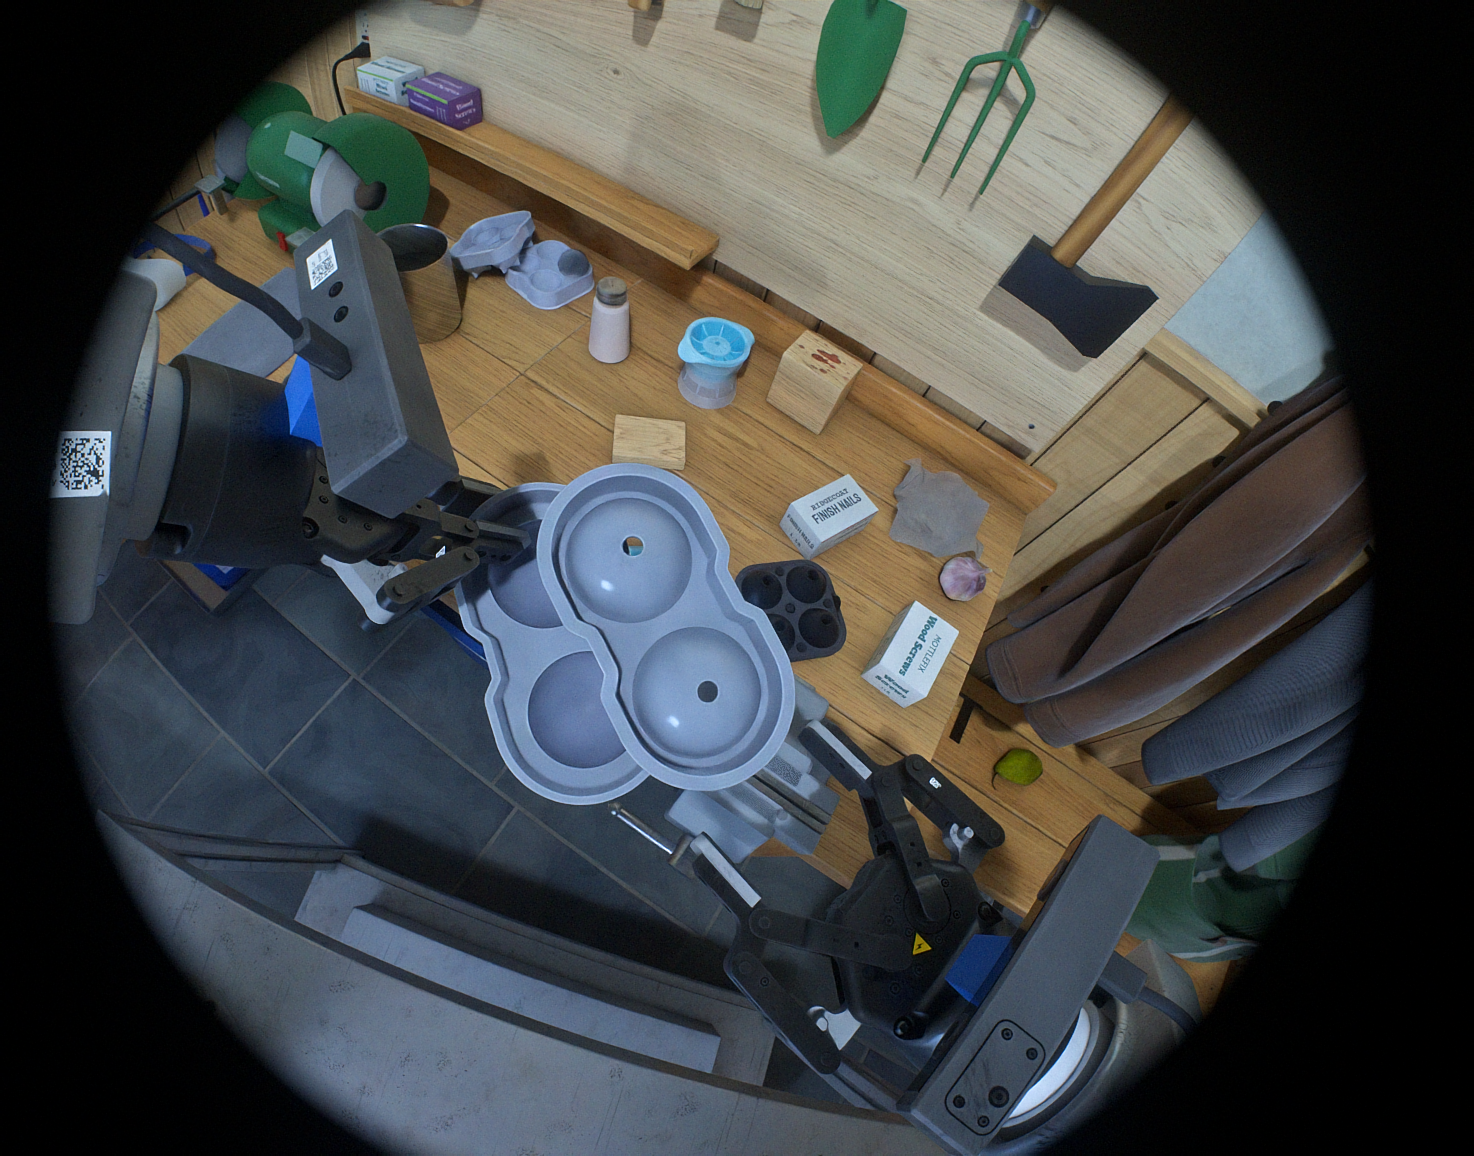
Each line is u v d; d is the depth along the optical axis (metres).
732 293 0.807
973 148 0.509
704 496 0.715
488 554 0.299
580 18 0.599
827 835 0.562
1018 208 0.527
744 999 1.112
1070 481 0.756
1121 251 0.501
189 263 0.124
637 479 0.303
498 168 0.749
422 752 1.337
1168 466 0.658
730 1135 0.483
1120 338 0.560
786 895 1.343
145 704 1.239
